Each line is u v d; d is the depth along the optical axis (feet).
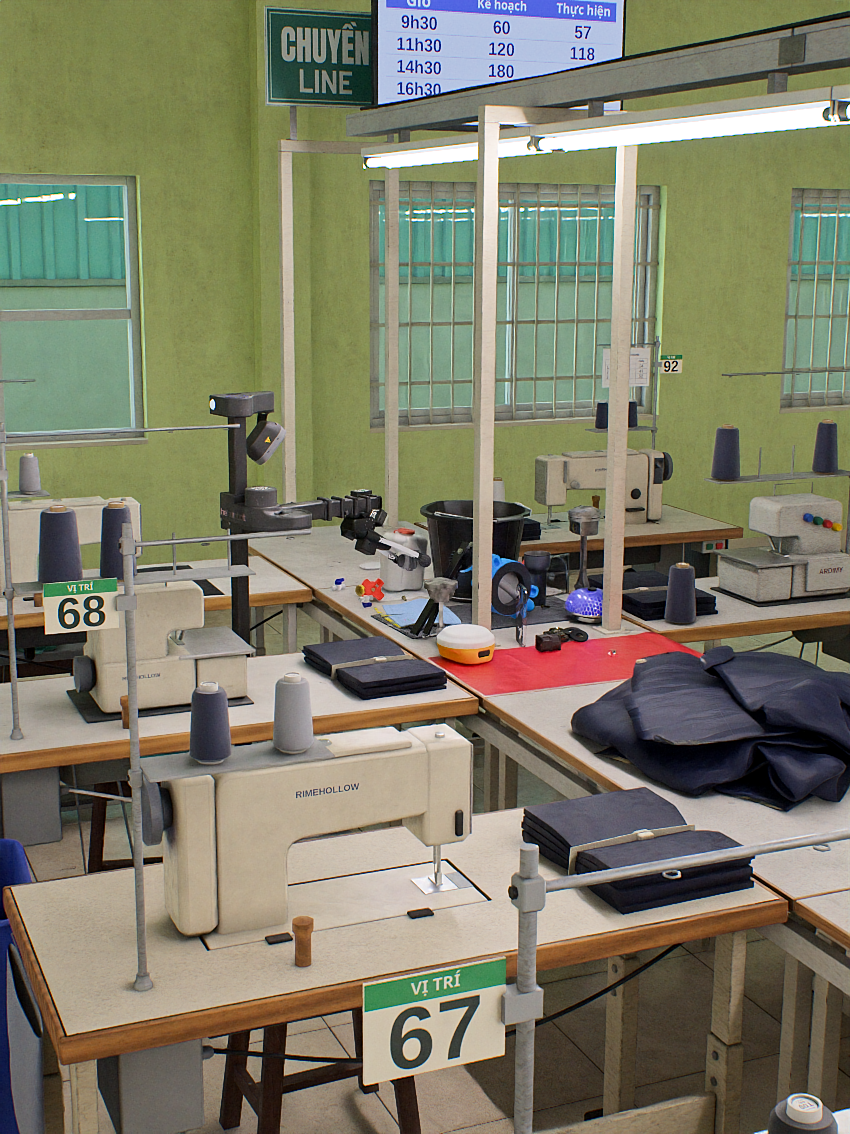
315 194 24.432
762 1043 11.668
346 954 7.718
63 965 7.587
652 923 8.382
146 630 11.436
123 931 7.958
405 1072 3.279
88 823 15.919
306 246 24.138
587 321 26.980
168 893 8.001
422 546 15.443
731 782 10.092
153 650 11.488
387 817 8.167
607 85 11.632
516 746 11.534
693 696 10.582
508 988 3.358
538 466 18.737
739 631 14.317
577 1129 8.478
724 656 10.917
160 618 11.459
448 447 26.216
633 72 11.277
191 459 24.507
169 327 23.949
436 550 15.043
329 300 24.872
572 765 10.686
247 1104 10.816
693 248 27.301
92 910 8.202
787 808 9.677
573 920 8.113
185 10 23.089
